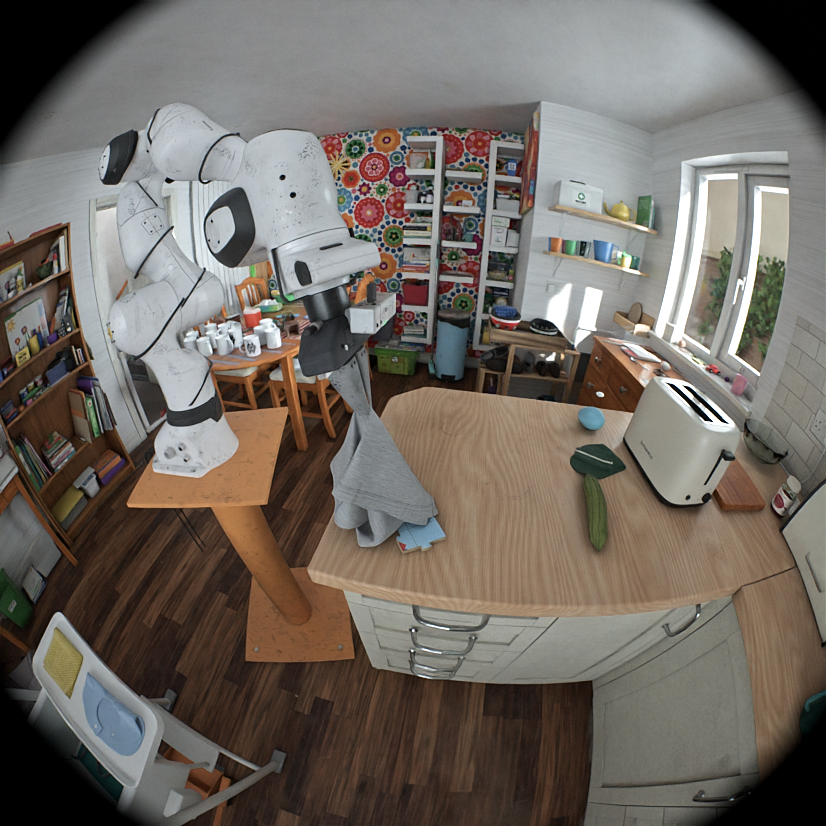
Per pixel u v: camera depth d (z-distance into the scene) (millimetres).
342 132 2177
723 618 357
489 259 2696
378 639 647
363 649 1000
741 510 480
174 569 1140
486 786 515
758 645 203
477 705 816
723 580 347
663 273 1485
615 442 712
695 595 342
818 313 392
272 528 1462
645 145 1270
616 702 581
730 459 404
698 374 1198
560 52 665
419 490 458
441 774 573
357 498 400
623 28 297
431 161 2109
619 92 853
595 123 1291
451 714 788
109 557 1053
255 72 814
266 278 3062
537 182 1625
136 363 2819
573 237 1772
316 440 2119
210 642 893
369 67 1017
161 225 374
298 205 234
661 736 312
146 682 605
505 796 463
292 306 2439
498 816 380
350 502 396
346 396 346
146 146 228
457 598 388
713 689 268
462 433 725
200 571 1171
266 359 1460
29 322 726
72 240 902
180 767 196
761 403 755
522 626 501
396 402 832
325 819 341
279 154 205
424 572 423
